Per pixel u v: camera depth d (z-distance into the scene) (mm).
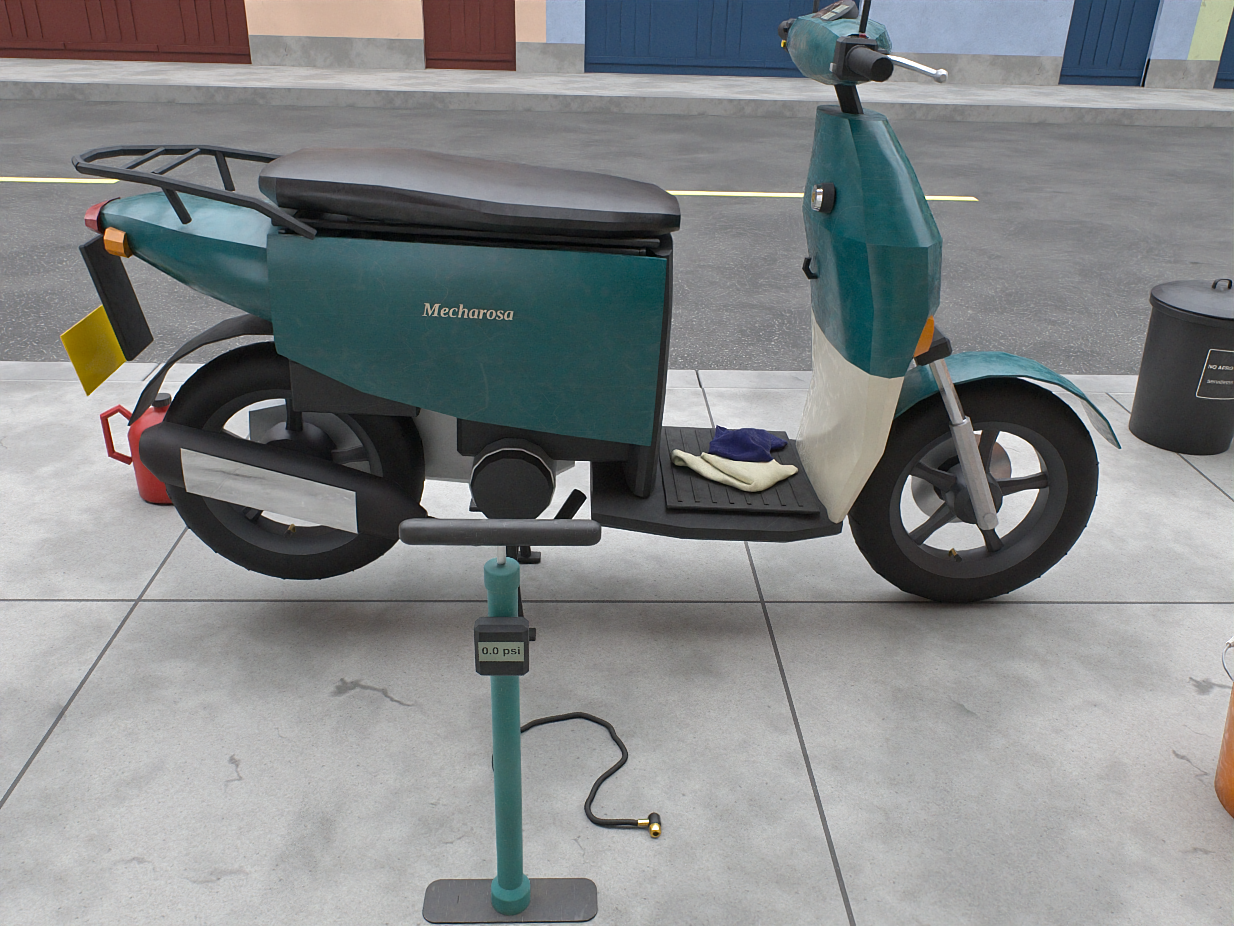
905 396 1839
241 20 10086
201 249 1574
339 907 1366
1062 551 1976
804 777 1605
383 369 1636
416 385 1651
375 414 1709
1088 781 1614
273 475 1671
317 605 1982
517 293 1589
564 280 1584
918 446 1866
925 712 1751
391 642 1884
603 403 1676
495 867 1432
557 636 1914
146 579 2046
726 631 1943
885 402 1643
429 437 1944
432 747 1642
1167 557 2230
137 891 1380
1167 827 1533
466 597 2020
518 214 1541
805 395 2989
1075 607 2048
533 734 1675
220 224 1603
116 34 10088
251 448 1704
